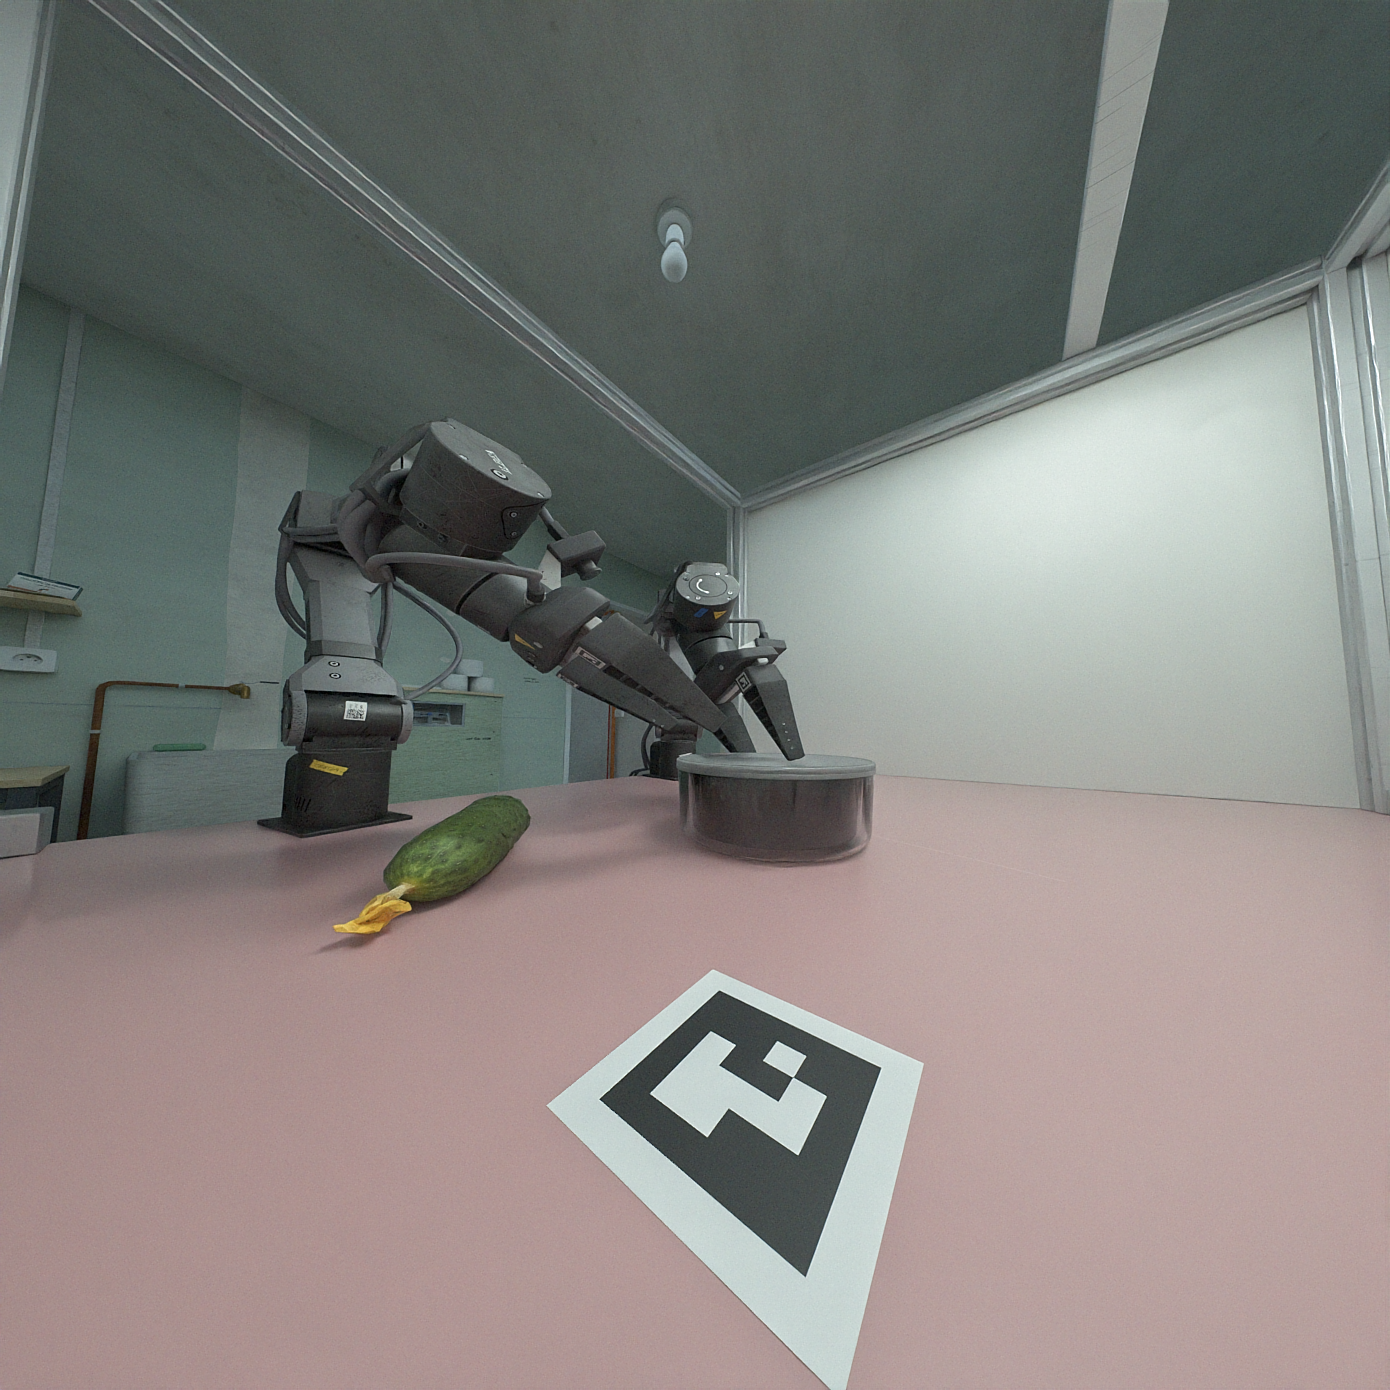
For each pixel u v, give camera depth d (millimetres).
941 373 1320
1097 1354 56
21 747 1052
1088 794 558
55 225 948
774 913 188
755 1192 74
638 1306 60
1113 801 502
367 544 219
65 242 981
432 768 1662
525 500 200
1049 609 646
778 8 655
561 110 765
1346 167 833
